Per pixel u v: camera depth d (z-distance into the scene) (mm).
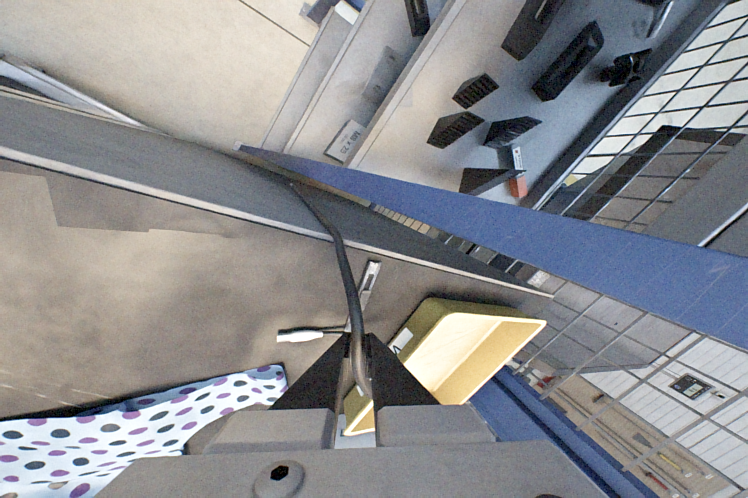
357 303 128
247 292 187
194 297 174
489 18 297
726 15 1406
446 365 362
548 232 100
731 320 64
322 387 68
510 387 390
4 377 159
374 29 520
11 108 208
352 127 564
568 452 307
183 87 804
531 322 290
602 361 859
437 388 387
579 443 306
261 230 166
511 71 340
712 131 537
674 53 386
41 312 146
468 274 275
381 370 80
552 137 426
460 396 355
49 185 119
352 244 201
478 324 330
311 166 319
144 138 381
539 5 291
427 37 288
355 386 302
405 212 164
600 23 348
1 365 154
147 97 788
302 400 61
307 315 220
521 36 306
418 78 305
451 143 367
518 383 384
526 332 316
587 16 336
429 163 371
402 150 346
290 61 861
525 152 423
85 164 130
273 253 177
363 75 556
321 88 531
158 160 230
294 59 862
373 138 311
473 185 384
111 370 182
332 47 777
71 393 181
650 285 76
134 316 167
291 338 214
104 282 149
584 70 379
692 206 99
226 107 867
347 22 758
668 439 263
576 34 344
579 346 939
